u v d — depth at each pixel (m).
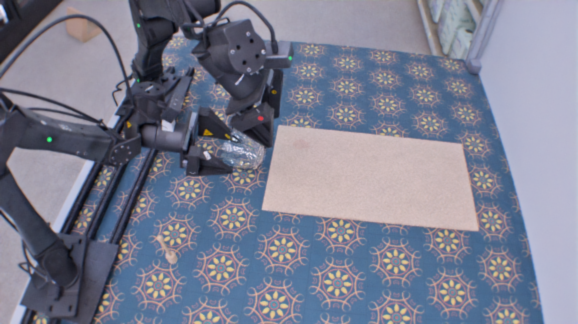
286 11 2.899
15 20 2.616
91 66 2.489
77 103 2.237
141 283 0.735
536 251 0.739
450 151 0.952
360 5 2.970
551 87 0.739
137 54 0.852
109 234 0.807
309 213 0.839
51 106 2.228
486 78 1.111
